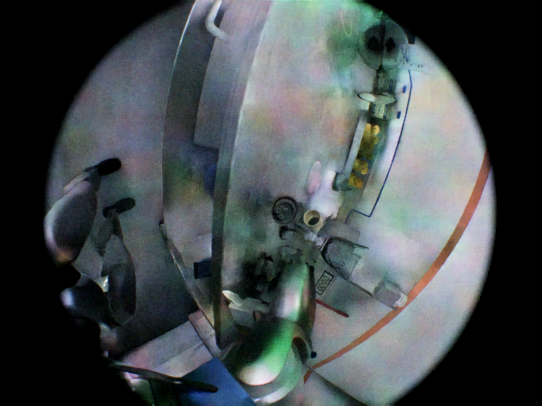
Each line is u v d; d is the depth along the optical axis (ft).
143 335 3.155
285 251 0.755
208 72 0.551
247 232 0.651
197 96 1.703
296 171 0.746
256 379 0.178
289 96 0.471
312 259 1.767
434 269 1.531
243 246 0.674
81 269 1.510
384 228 2.110
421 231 1.684
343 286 2.748
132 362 2.412
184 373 2.904
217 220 0.561
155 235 2.739
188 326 4.509
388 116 1.358
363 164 1.420
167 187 2.008
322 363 3.348
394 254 2.020
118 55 0.892
